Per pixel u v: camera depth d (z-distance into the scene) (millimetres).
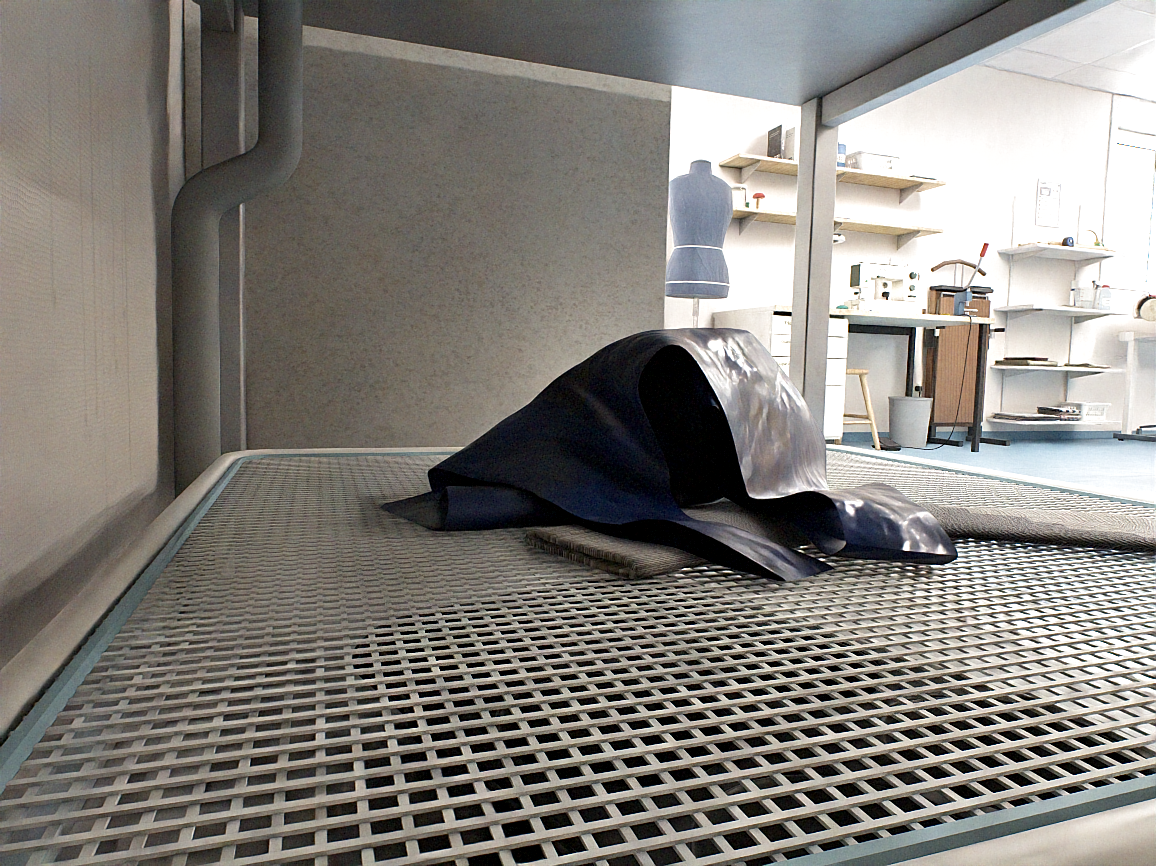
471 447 485
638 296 1000
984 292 4757
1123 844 145
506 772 173
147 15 641
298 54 708
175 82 768
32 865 138
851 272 4190
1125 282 5806
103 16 510
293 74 704
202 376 697
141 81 621
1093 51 4500
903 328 4650
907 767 180
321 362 875
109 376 528
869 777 176
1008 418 4858
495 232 930
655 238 1001
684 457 490
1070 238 4729
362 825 154
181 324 688
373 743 384
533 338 957
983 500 575
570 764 178
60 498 427
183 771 353
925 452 4135
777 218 4210
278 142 701
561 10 733
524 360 955
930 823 256
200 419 699
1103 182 5184
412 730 192
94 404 492
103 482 513
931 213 4713
